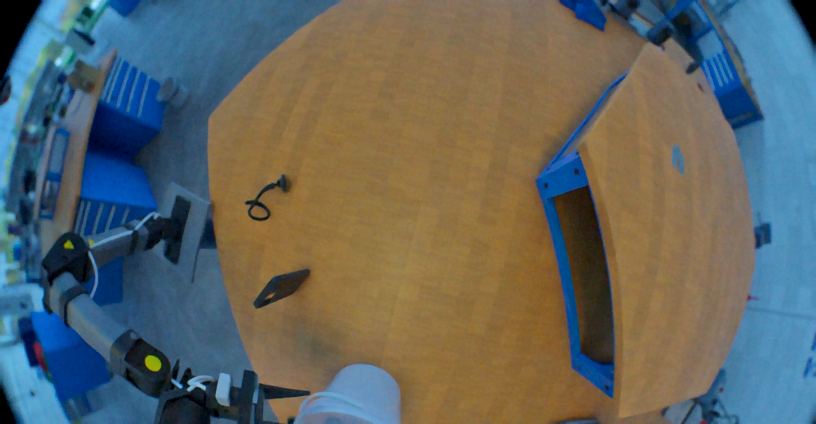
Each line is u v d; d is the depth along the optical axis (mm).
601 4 543
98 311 134
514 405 504
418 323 511
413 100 528
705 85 557
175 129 1418
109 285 1170
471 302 513
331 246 515
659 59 311
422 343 509
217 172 520
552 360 508
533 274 516
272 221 516
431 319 511
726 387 816
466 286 514
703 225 297
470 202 520
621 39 549
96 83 545
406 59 533
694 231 296
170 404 155
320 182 520
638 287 291
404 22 538
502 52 536
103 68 551
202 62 1445
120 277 1333
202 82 1435
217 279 1378
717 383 351
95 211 746
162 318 1358
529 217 520
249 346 505
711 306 290
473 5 543
